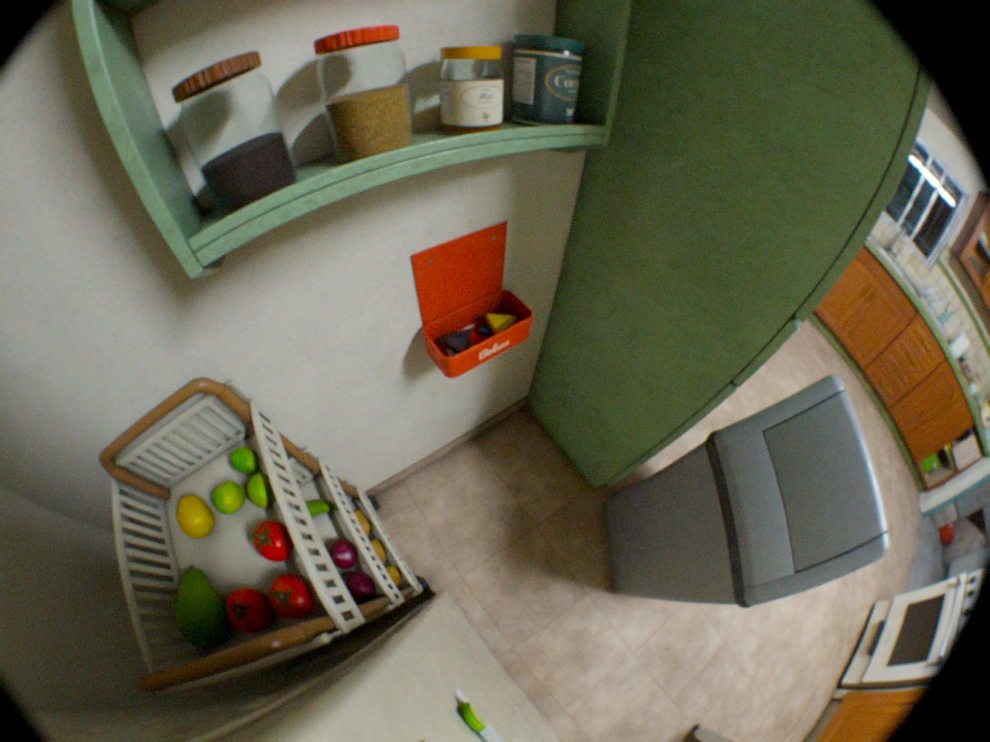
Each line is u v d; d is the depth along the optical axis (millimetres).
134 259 203
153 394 318
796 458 332
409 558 942
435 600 586
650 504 707
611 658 713
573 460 1090
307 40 159
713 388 458
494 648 771
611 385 726
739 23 106
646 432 678
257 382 439
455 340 583
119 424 296
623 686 645
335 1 137
